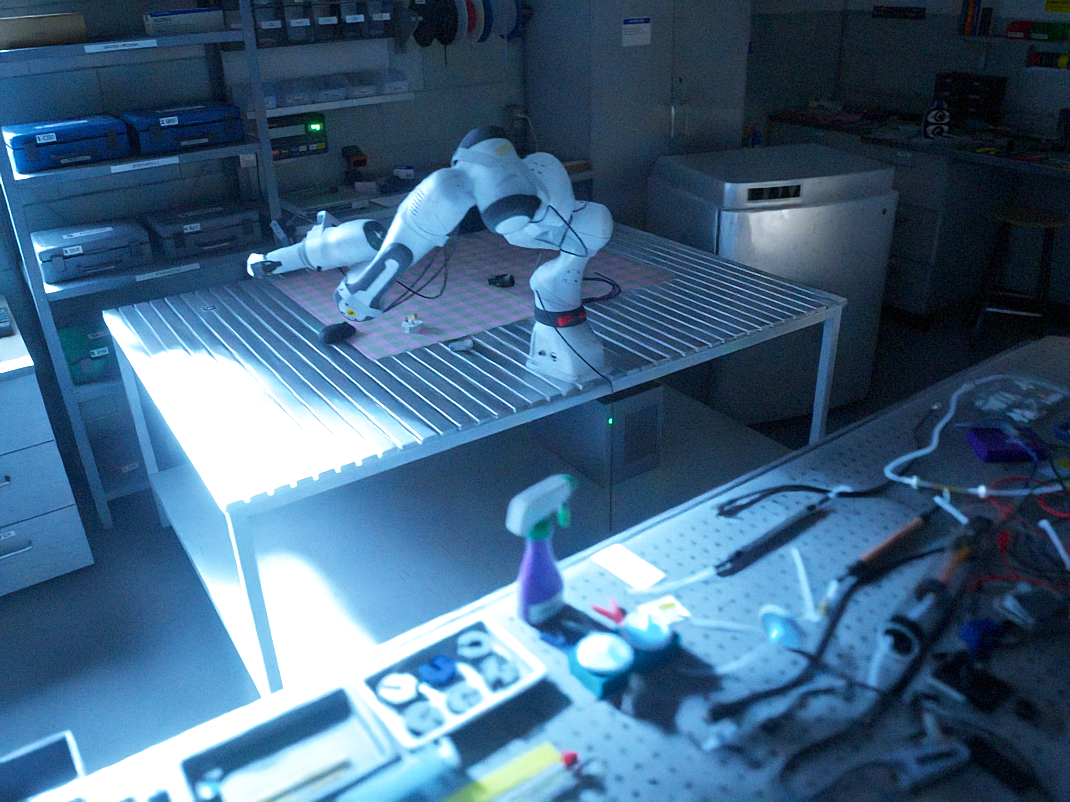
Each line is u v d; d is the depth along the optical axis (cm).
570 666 102.2
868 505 132.2
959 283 426.3
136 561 273.3
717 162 326.9
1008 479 136.9
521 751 92.4
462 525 247.6
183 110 272.0
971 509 130.3
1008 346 405.7
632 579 118.0
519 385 201.2
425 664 102.9
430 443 181.3
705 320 234.3
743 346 229.3
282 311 249.7
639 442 263.8
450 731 94.1
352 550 238.2
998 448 140.8
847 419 345.3
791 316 235.4
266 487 166.4
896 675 100.4
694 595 114.7
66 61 273.2
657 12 344.9
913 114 456.5
